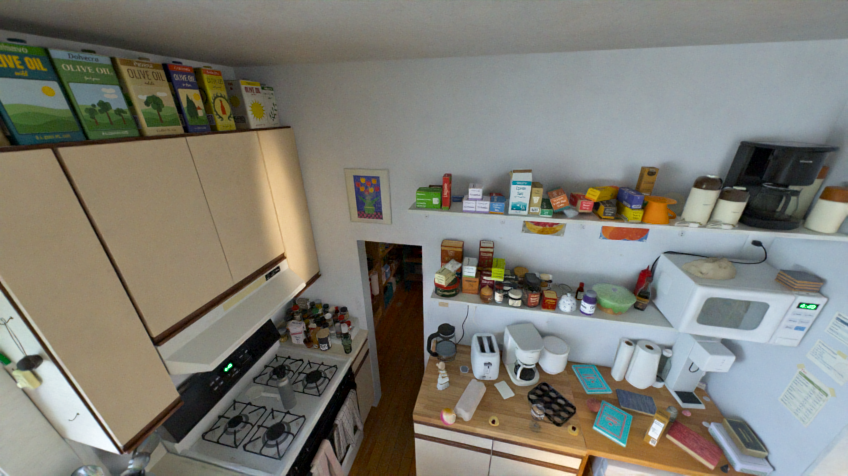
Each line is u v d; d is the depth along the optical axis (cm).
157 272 109.0
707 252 153.1
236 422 160.6
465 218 174.8
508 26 91.4
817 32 101.9
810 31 100.5
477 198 140.6
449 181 141.2
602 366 195.3
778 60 118.2
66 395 93.6
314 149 178.2
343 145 173.1
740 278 131.9
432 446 176.5
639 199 126.2
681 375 170.6
